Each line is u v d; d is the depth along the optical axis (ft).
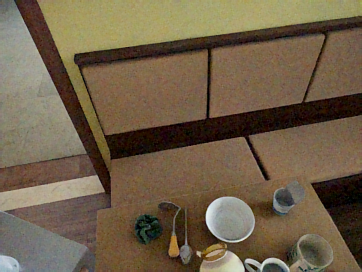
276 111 5.013
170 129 4.792
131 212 2.879
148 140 4.880
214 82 4.060
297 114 5.194
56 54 3.502
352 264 2.449
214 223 2.696
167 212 2.864
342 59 4.244
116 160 4.581
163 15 3.457
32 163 6.539
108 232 2.737
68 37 3.417
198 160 4.519
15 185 6.124
